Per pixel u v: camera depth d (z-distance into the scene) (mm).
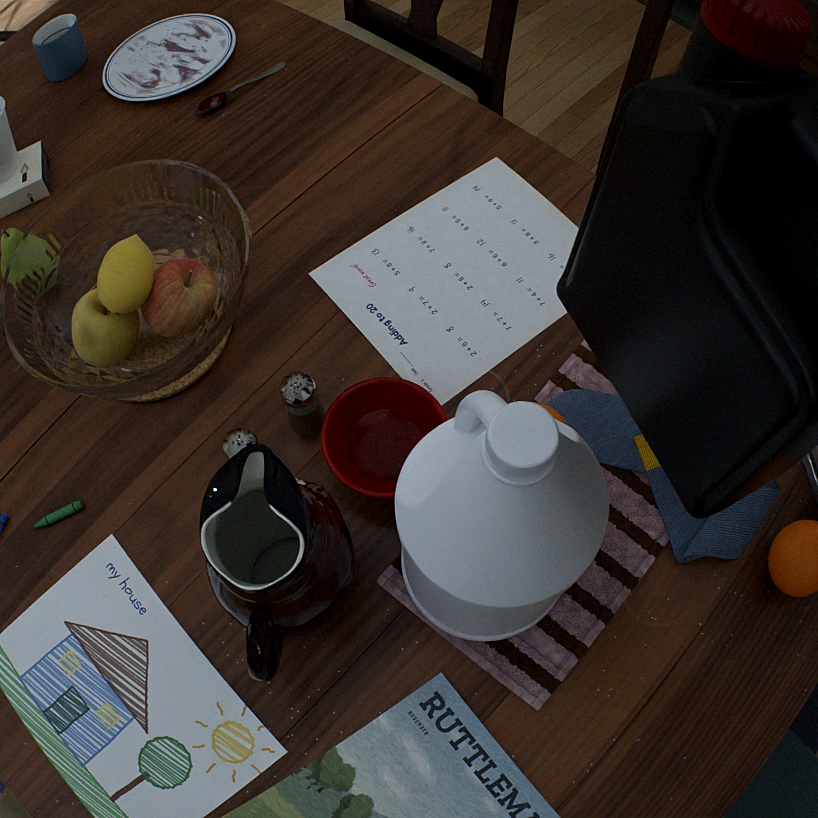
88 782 648
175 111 990
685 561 732
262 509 713
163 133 973
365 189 924
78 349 764
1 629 711
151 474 782
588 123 1978
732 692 686
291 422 777
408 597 728
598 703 688
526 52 2098
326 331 846
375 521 762
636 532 750
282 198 920
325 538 606
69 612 721
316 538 594
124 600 727
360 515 765
